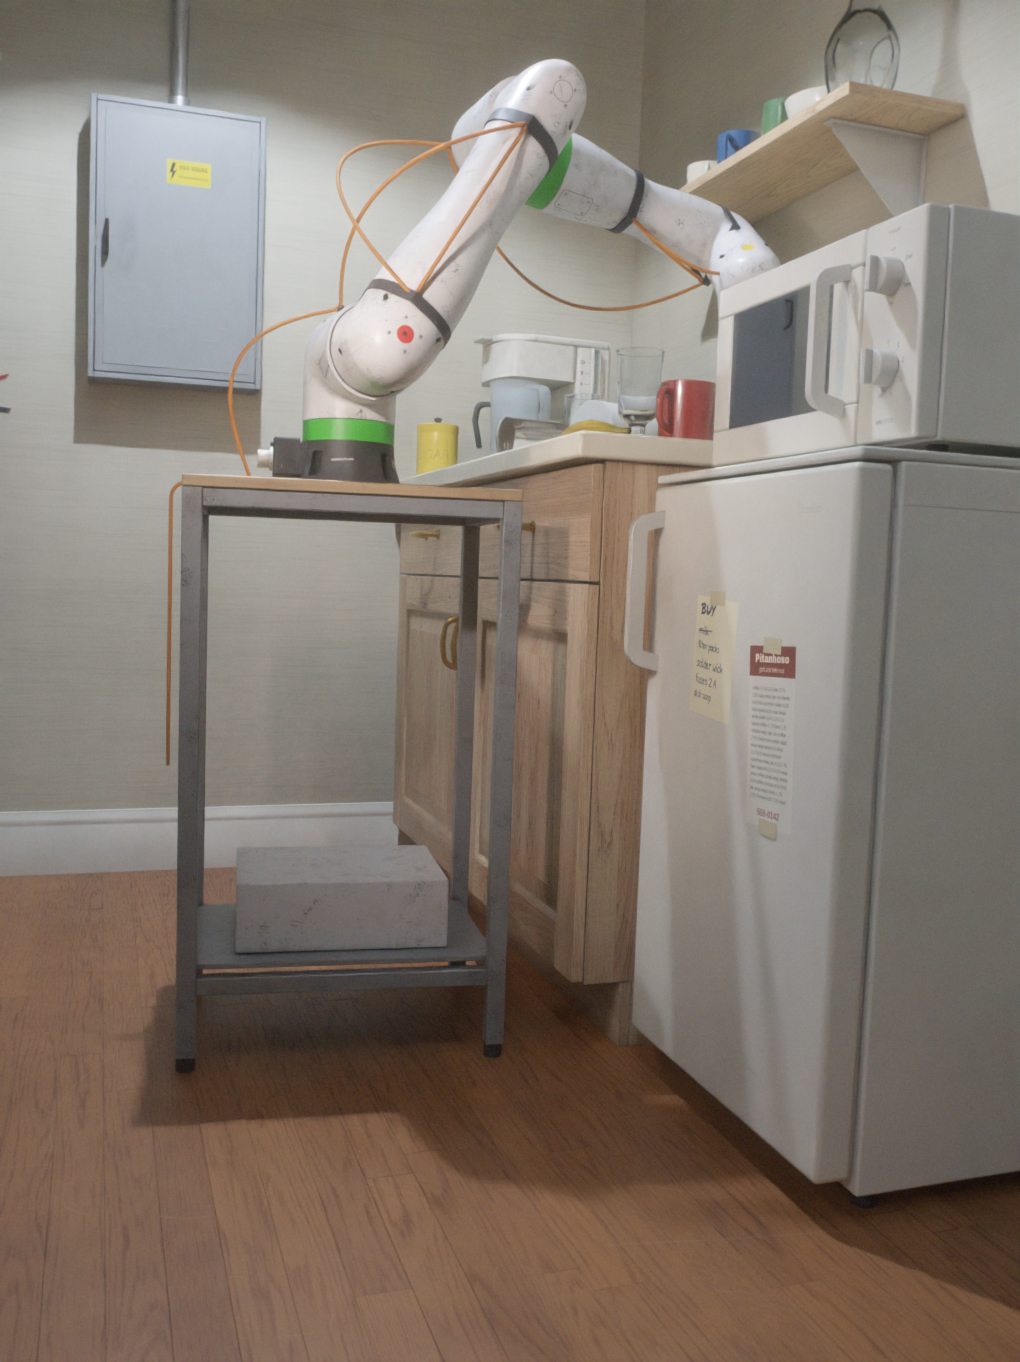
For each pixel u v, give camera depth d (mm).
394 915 1737
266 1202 1316
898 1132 1318
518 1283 1181
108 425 2626
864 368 1293
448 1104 1578
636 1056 1760
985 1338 1115
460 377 2865
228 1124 1498
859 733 1255
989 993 1341
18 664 2612
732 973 1461
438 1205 1323
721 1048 1485
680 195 1918
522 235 2881
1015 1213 1344
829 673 1271
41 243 2550
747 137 2228
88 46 2543
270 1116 1524
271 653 2783
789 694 1344
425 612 2591
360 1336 1089
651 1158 1449
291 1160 1412
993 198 1771
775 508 1375
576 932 1756
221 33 2625
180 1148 1431
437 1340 1088
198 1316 1110
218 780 2771
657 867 1660
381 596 2852
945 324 1262
